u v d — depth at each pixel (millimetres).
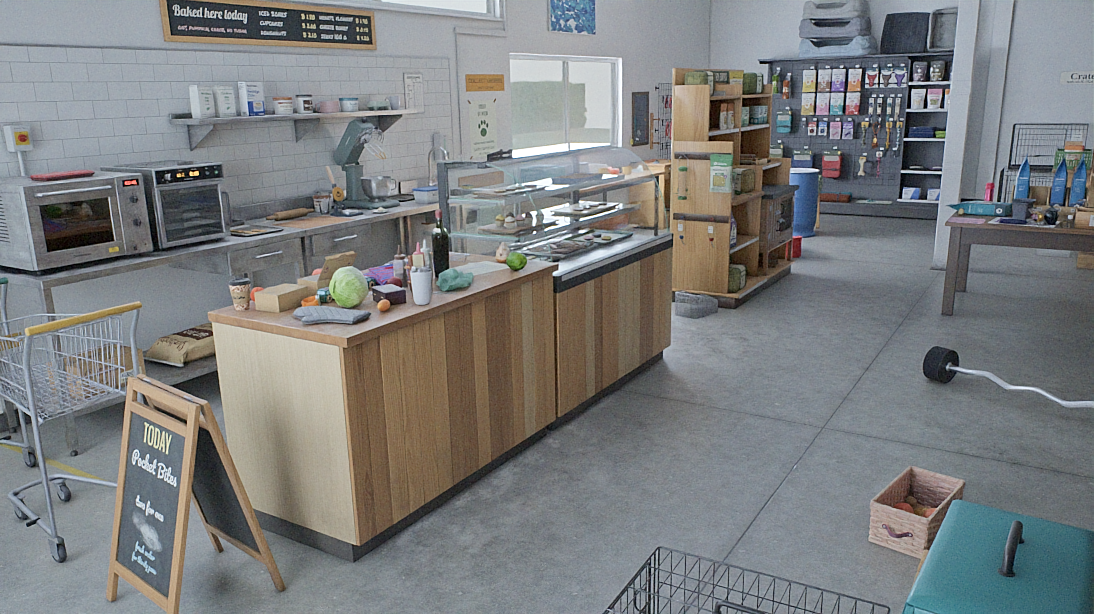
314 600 2922
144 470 2818
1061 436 4140
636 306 4900
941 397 4682
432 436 3388
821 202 11310
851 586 2941
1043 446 4031
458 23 7274
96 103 4674
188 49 5109
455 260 4140
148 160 4977
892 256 8499
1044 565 1461
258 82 5356
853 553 3147
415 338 3223
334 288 3204
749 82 7348
